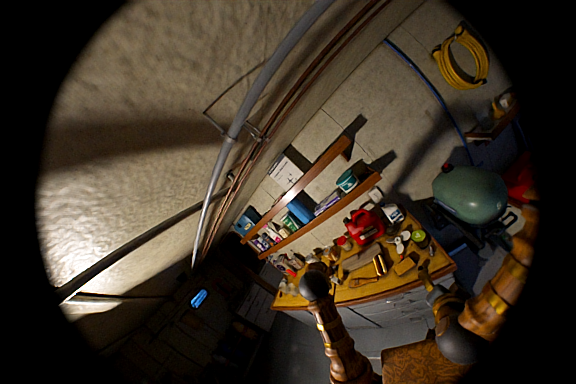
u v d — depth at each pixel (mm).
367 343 695
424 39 277
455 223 362
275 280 2469
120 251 122
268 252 1226
